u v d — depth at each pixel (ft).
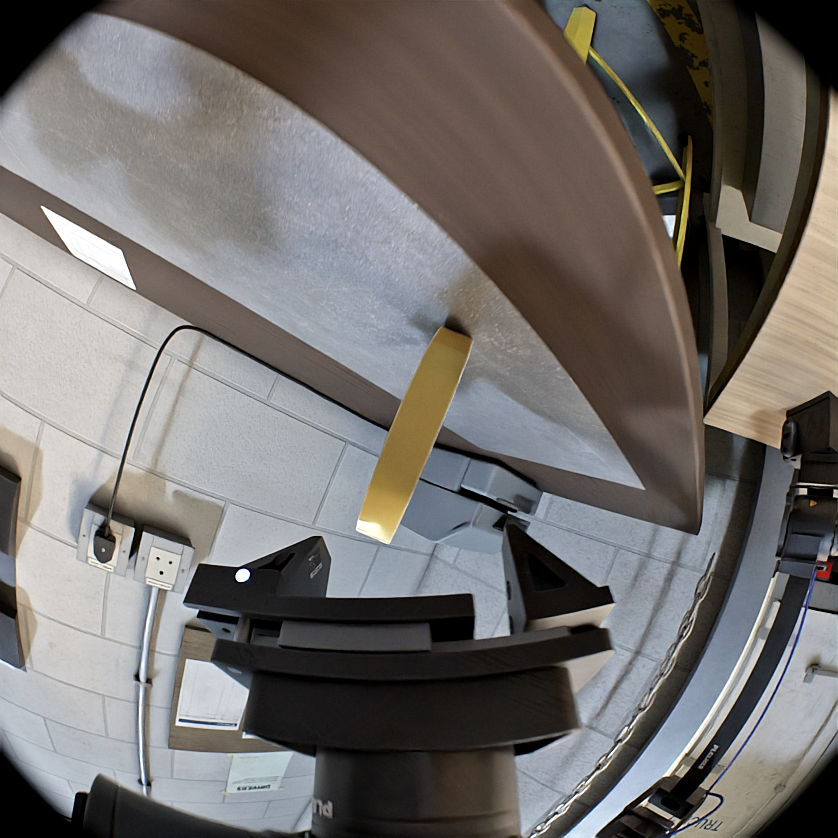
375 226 0.435
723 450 1.939
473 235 0.393
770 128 0.575
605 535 2.361
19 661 0.760
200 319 1.515
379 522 0.532
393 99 0.229
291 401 2.257
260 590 0.304
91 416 1.421
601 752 1.552
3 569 0.918
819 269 0.414
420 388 0.488
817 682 1.645
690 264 2.514
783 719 1.785
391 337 0.831
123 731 1.367
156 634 1.720
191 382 1.816
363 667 0.241
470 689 0.229
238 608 0.285
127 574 1.604
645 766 1.116
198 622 1.939
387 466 0.484
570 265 0.369
